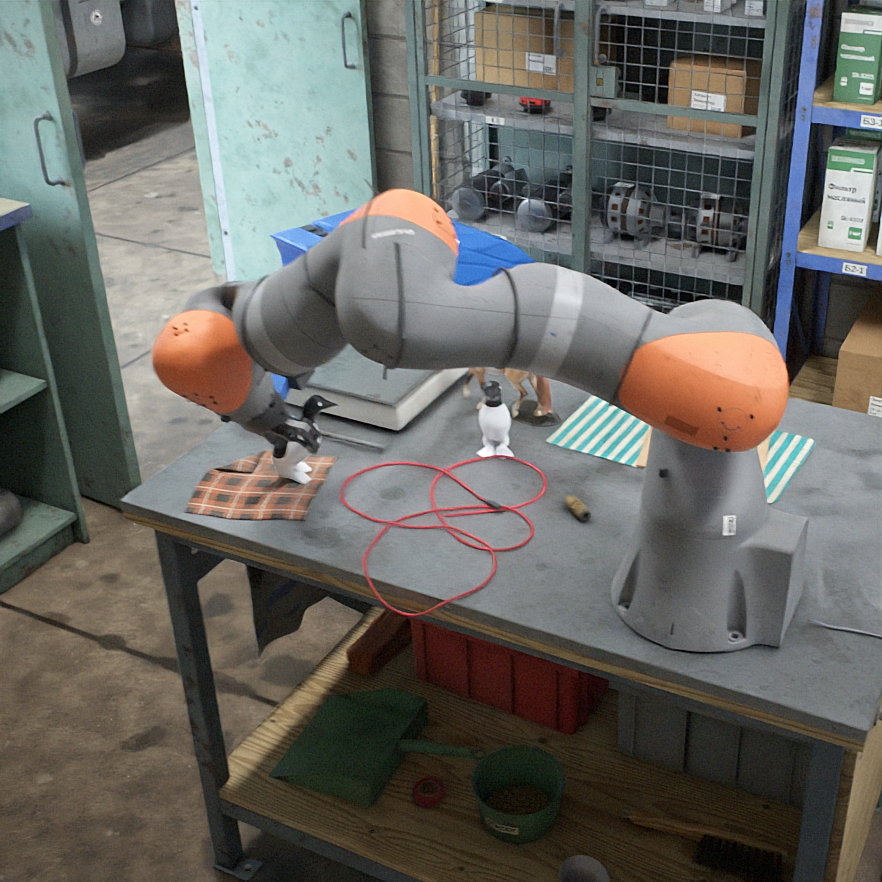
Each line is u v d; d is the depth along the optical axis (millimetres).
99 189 5880
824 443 2125
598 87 3435
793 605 1697
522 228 3891
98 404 3313
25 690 2843
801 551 1664
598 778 2311
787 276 3418
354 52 3973
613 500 1970
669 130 3540
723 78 3419
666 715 2267
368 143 4110
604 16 3751
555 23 3357
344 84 4040
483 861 2143
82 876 2386
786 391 1497
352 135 4118
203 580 3207
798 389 3826
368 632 2644
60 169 2977
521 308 1452
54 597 3145
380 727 2424
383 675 2561
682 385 1454
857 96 3183
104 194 5818
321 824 2215
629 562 1702
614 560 1829
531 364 1494
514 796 2265
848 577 1793
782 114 3326
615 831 2201
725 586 1626
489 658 2411
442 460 2076
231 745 2691
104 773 2619
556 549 1853
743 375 1455
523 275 1478
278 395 1867
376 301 1407
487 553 1844
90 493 3517
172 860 2419
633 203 3683
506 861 2143
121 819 2509
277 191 4336
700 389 1450
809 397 3781
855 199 3310
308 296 1533
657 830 2203
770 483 2010
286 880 2378
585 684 2367
